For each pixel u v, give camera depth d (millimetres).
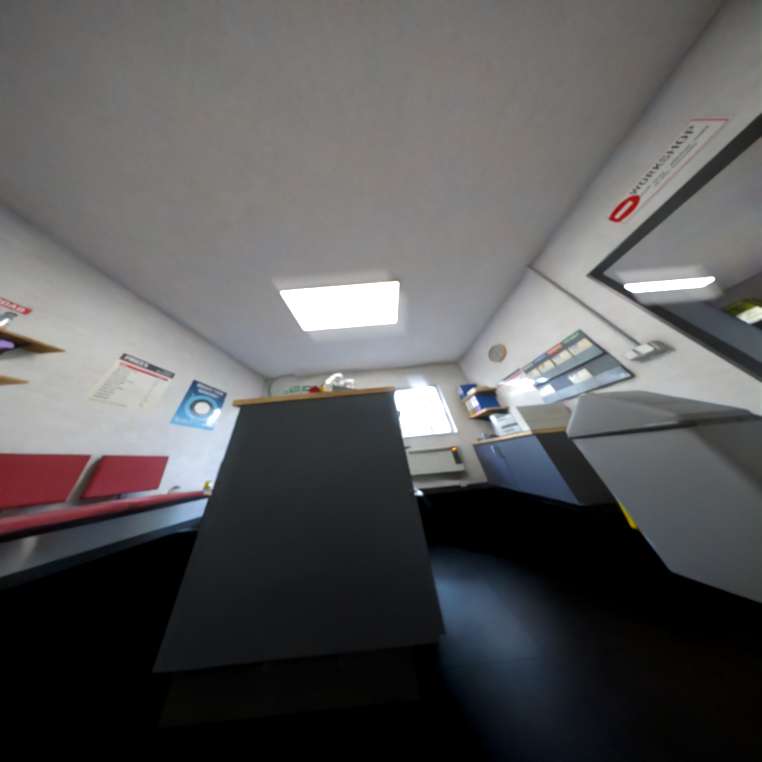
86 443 1274
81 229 1241
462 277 1835
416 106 917
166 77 797
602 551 788
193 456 1967
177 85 816
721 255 1860
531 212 1375
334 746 313
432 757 292
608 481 760
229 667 393
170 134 930
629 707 326
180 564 1035
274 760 304
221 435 2348
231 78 812
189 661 388
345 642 395
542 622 498
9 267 1093
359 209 1271
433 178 1161
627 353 1153
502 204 1315
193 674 390
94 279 1437
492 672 397
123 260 1434
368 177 1132
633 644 425
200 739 337
